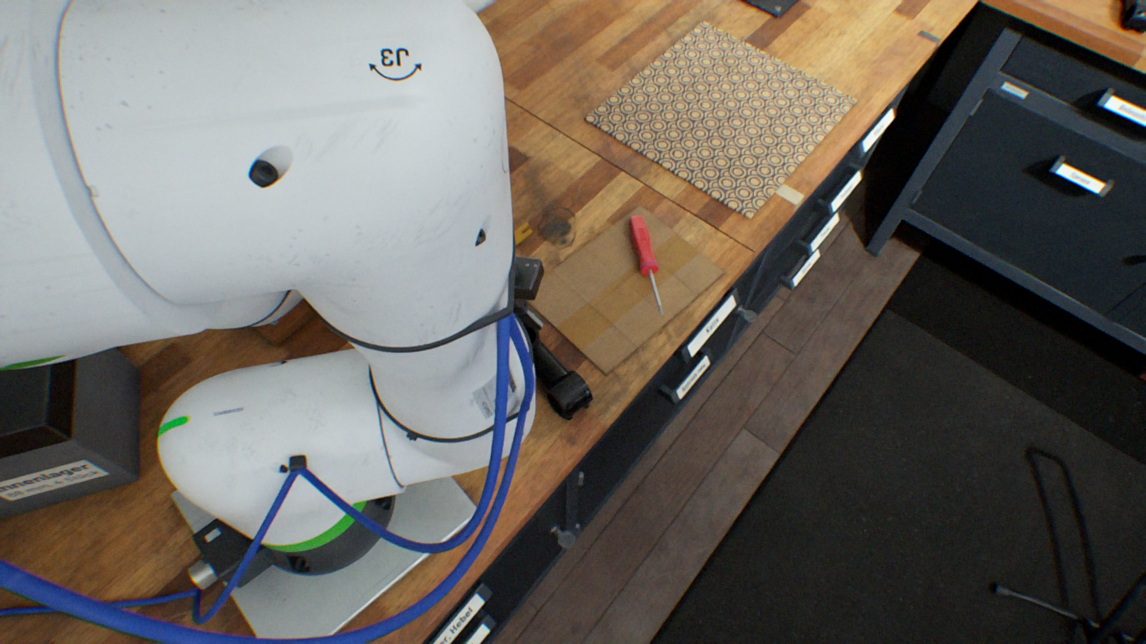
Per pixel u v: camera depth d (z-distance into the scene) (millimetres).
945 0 1329
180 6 195
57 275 187
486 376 419
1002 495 1676
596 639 1469
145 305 208
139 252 199
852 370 1841
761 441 1727
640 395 1073
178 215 195
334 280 236
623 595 1519
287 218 203
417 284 253
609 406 843
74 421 673
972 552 1599
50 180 175
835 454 1712
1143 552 1617
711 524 1611
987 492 1678
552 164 1053
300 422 540
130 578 715
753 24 1261
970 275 2035
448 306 284
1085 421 1797
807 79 1179
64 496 742
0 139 171
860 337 1903
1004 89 1493
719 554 1573
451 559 740
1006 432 1765
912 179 1793
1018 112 1508
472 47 208
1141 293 1601
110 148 184
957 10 1313
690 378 1180
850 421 1762
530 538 1027
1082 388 1849
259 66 190
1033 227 1667
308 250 214
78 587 708
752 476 1677
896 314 1948
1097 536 1633
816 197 1370
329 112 193
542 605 1500
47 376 648
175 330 225
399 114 197
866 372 1840
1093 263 1629
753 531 1602
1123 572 1591
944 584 1558
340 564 709
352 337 311
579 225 992
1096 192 1475
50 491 724
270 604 698
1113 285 1634
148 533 740
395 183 205
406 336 298
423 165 206
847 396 1799
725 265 966
